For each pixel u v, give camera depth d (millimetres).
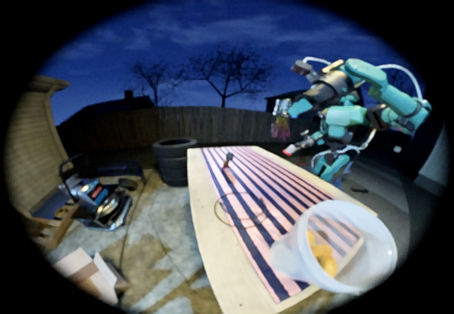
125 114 2611
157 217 893
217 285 91
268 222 289
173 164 1235
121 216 689
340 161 504
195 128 3744
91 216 425
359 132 364
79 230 380
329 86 140
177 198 1232
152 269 340
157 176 1682
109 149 2982
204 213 325
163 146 1122
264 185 503
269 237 231
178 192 1349
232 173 609
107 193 720
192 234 762
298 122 4917
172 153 1167
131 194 1154
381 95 85
